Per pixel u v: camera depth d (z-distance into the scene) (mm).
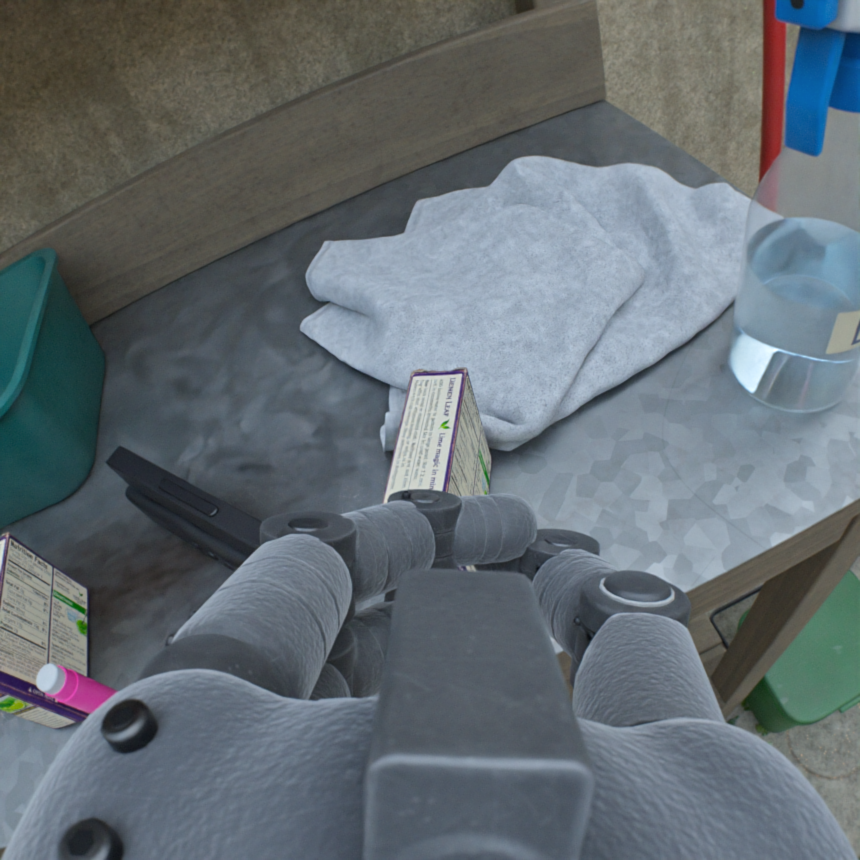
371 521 156
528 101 512
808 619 537
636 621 127
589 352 340
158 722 65
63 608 326
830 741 860
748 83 638
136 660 322
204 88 496
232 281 512
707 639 828
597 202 418
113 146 505
